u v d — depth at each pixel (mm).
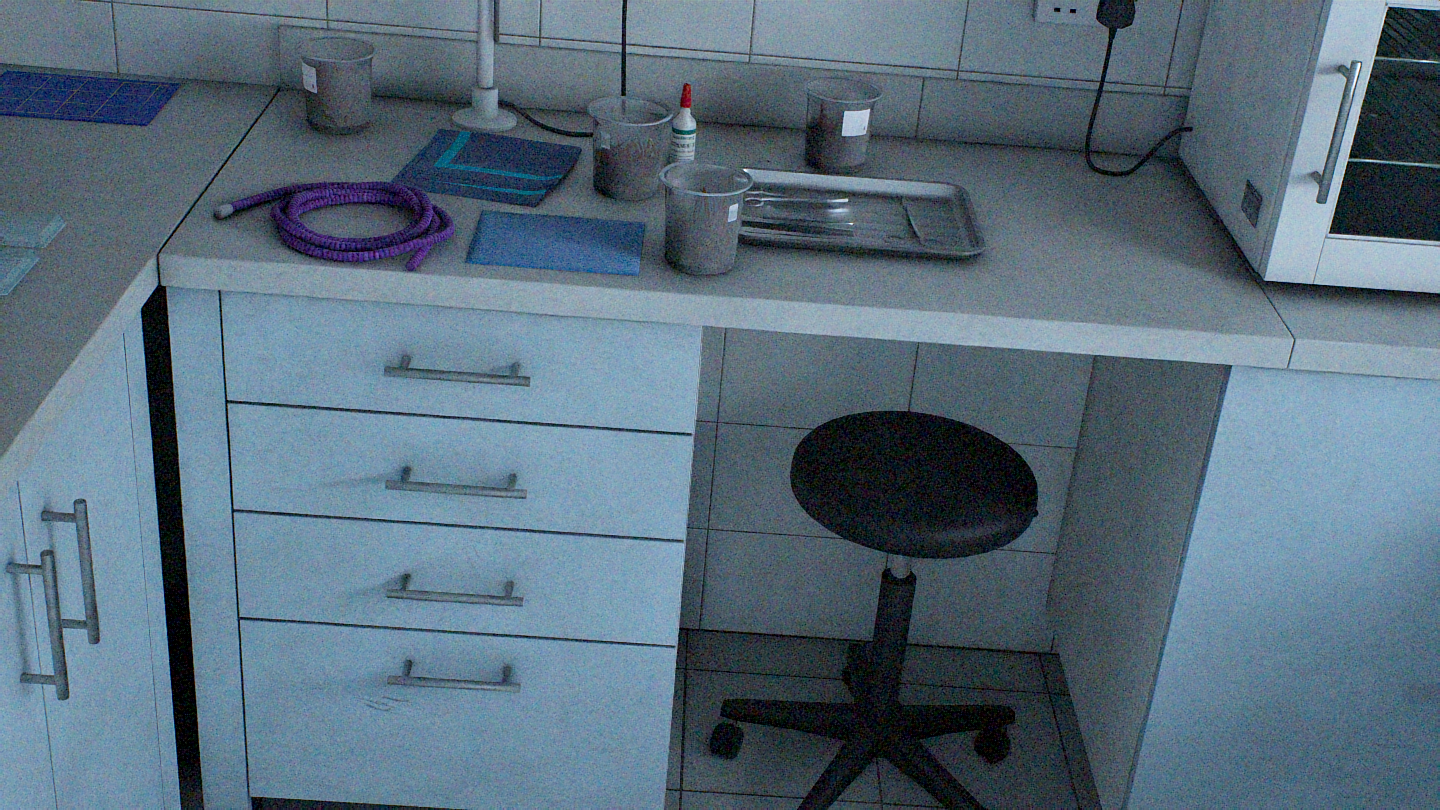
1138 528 2411
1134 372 2490
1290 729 2317
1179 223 2334
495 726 2318
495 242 2087
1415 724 2313
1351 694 2290
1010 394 2767
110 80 2484
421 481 2145
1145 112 2534
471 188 2233
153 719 2188
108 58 2519
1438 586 2213
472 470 2138
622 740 2329
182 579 2931
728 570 2921
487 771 2353
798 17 2489
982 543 2290
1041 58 2516
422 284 2002
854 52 2512
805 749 2719
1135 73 2526
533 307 2015
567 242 2105
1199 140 2431
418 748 2335
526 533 2179
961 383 2758
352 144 2346
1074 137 2551
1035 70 2524
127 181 2167
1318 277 2129
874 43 2506
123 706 2059
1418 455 2125
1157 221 2334
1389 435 2113
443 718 2312
